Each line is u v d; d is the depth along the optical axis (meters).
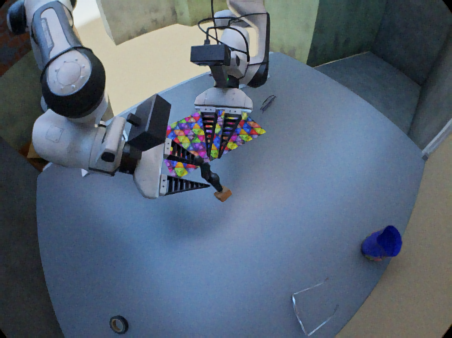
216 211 0.547
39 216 0.537
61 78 0.146
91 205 0.569
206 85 0.931
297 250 0.465
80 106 0.180
